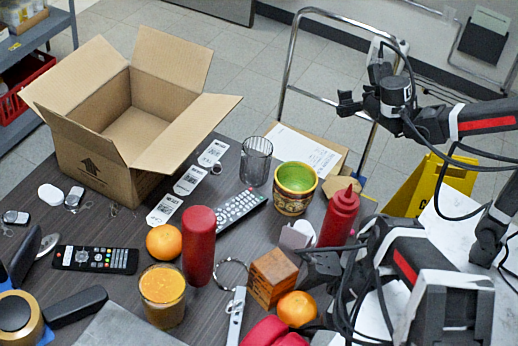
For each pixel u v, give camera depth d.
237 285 0.970
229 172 1.170
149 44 1.165
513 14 2.659
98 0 3.394
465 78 3.049
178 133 1.028
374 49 3.022
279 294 0.917
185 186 1.125
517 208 0.975
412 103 1.022
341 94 1.123
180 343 0.810
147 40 1.164
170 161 0.953
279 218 1.095
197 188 1.126
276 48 3.184
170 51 1.150
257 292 0.932
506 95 2.768
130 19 3.251
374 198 2.403
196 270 0.862
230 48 3.127
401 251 0.684
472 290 0.557
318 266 0.800
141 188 1.050
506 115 0.885
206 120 1.047
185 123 1.054
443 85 3.130
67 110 1.054
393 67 1.841
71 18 2.310
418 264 0.622
